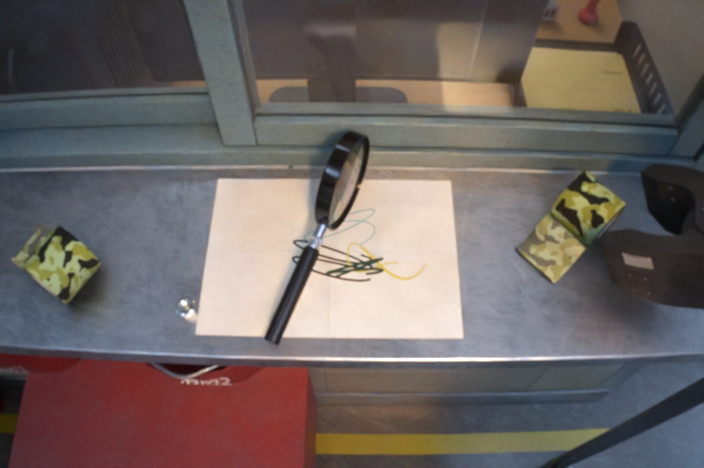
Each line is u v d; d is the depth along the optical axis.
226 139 0.574
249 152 0.584
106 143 0.590
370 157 0.589
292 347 0.507
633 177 0.601
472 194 0.587
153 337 0.510
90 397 1.052
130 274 0.541
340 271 0.544
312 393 1.253
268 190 0.588
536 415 1.432
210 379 0.797
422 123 0.554
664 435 1.396
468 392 1.366
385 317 0.521
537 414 1.433
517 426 1.419
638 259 0.456
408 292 0.534
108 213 0.575
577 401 1.440
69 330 0.512
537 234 0.555
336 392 1.365
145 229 0.566
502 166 0.599
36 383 1.062
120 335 0.511
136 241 0.559
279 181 0.594
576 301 0.529
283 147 0.586
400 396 1.365
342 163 0.492
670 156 0.586
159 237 0.561
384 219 0.572
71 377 1.071
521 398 1.395
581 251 0.530
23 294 0.529
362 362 0.505
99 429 1.022
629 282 0.492
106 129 0.599
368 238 0.561
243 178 0.596
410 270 0.545
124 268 0.544
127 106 0.573
